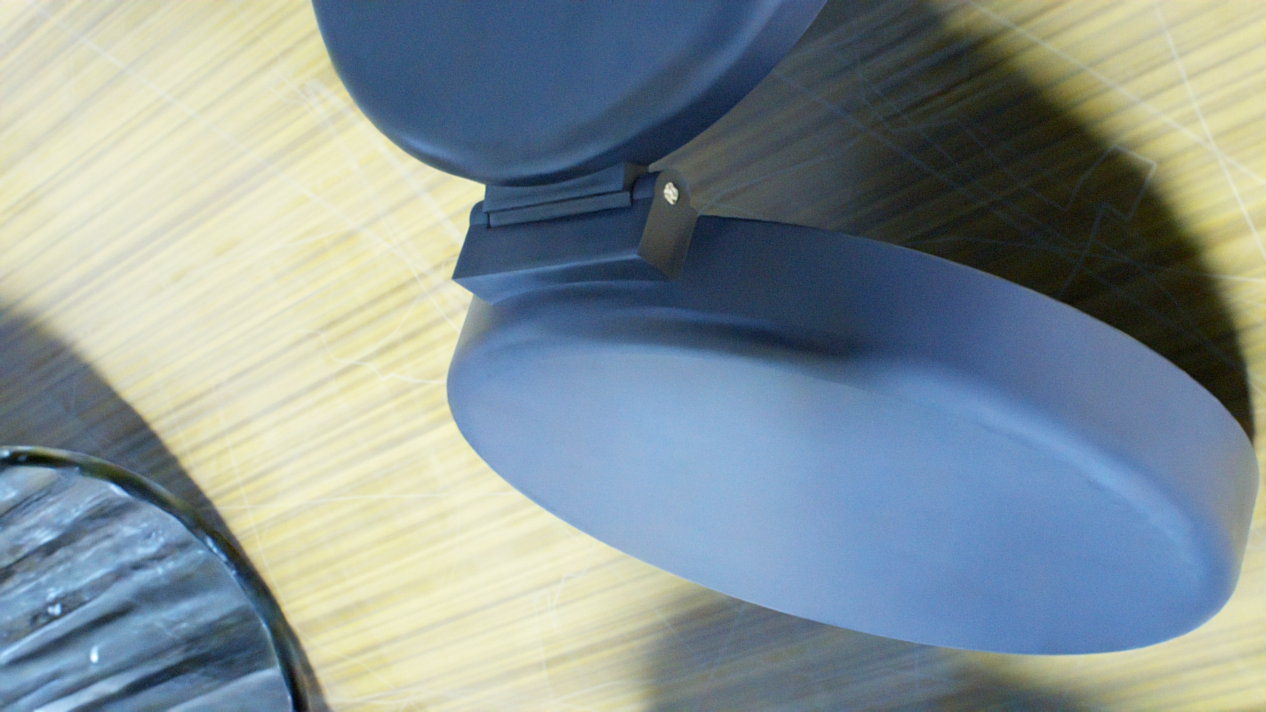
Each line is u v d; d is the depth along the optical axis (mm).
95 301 312
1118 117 208
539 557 279
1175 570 198
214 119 282
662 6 181
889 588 221
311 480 299
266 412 299
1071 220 215
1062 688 239
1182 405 189
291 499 304
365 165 269
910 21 217
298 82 271
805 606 233
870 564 217
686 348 185
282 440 300
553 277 192
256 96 276
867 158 226
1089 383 184
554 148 187
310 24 265
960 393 181
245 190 284
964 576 213
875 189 227
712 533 221
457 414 212
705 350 184
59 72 297
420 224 268
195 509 317
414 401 281
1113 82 207
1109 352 185
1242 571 220
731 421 195
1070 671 237
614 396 197
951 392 181
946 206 223
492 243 196
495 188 196
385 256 274
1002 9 211
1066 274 218
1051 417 182
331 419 292
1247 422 213
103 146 297
